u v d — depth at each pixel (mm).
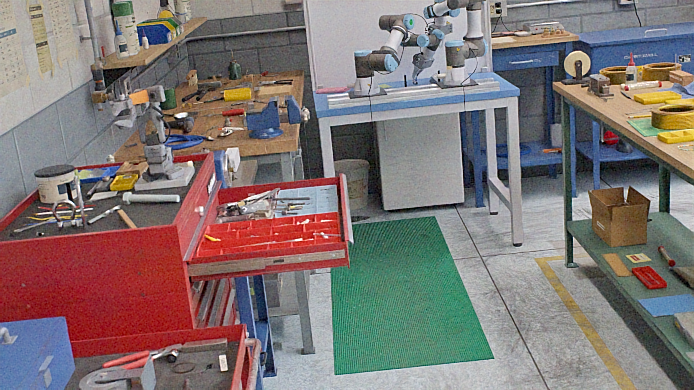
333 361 3435
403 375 3273
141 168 2451
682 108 2982
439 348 3441
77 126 2911
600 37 5022
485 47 4244
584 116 5502
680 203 4833
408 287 4057
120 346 1943
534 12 5305
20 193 2338
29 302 1950
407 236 4732
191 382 1783
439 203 5093
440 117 4946
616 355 3261
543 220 4784
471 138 5519
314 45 4668
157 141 2245
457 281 4069
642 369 3144
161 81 4416
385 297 3972
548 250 4349
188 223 2053
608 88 3505
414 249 4530
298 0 5184
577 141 5549
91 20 3031
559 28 5028
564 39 4820
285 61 5340
